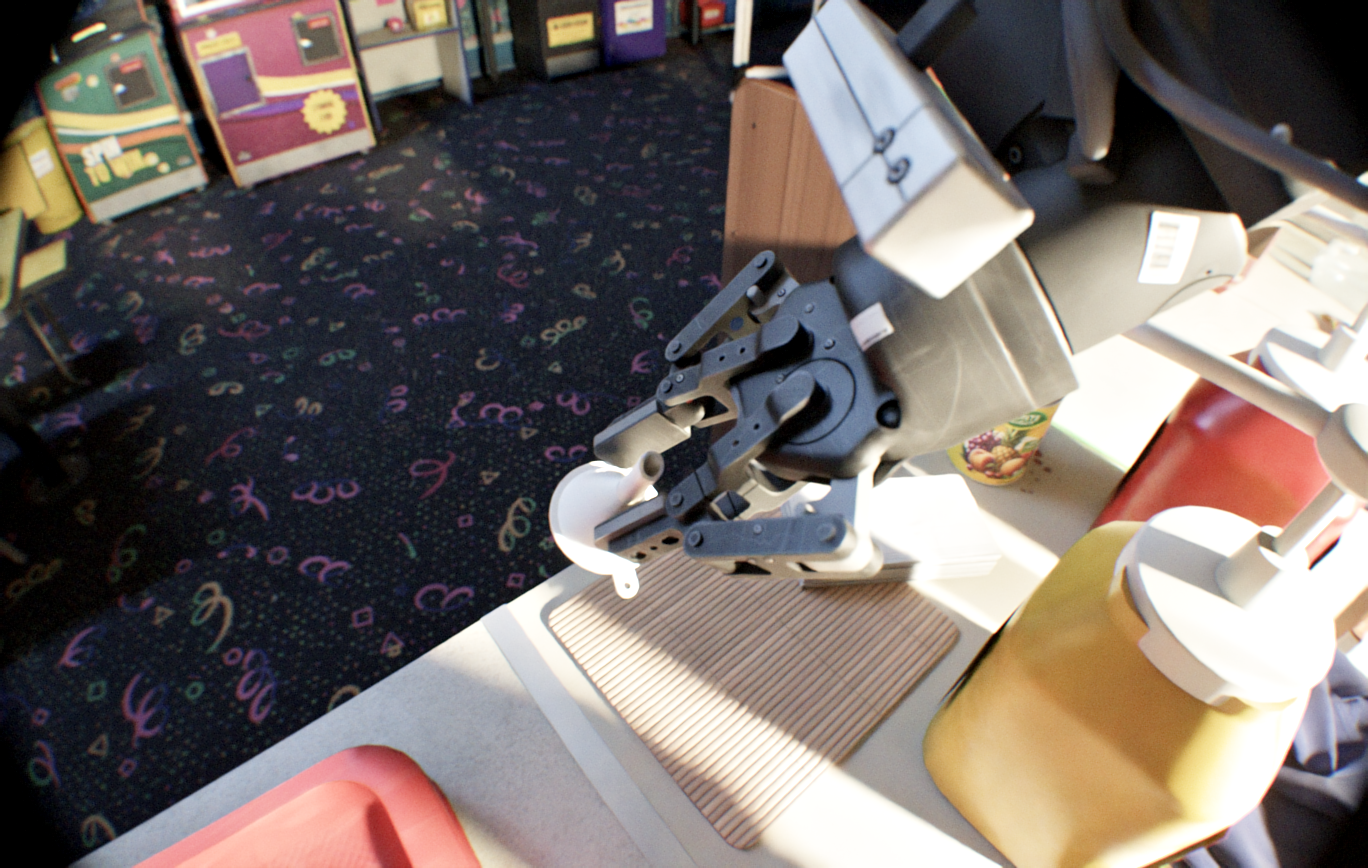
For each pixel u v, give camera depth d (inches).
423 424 80.96
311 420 81.06
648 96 166.02
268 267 106.58
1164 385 28.11
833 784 16.53
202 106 126.73
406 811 13.87
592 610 19.71
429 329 94.58
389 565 66.60
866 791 16.41
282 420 80.96
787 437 8.25
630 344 93.05
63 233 118.48
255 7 109.71
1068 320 6.71
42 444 68.94
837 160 5.53
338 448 77.82
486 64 178.65
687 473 76.29
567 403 84.18
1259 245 34.87
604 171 132.99
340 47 122.88
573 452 78.22
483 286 102.61
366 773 14.39
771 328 8.82
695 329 10.38
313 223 117.27
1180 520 11.54
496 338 93.35
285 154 128.18
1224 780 9.78
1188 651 9.75
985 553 20.21
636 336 94.38
